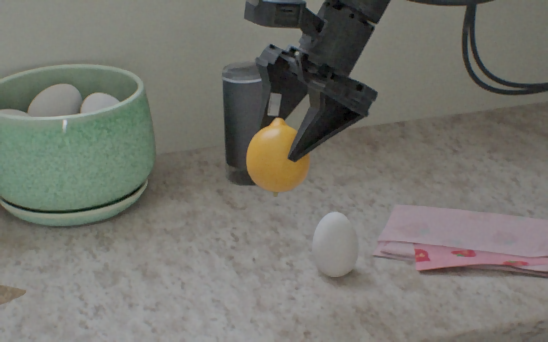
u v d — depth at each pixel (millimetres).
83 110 1487
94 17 1599
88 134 1431
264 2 1193
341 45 1238
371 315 1280
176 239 1455
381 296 1315
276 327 1265
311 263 1388
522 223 1427
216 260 1403
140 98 1485
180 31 1636
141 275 1377
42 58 1601
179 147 1695
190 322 1281
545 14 1765
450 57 1751
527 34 1769
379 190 1558
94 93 1602
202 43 1650
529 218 1436
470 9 1255
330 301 1310
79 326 1281
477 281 1337
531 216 1475
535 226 1421
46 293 1348
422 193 1545
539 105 1804
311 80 1259
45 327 1282
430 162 1631
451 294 1313
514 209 1494
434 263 1358
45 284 1366
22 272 1394
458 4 1198
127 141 1463
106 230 1483
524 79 1795
